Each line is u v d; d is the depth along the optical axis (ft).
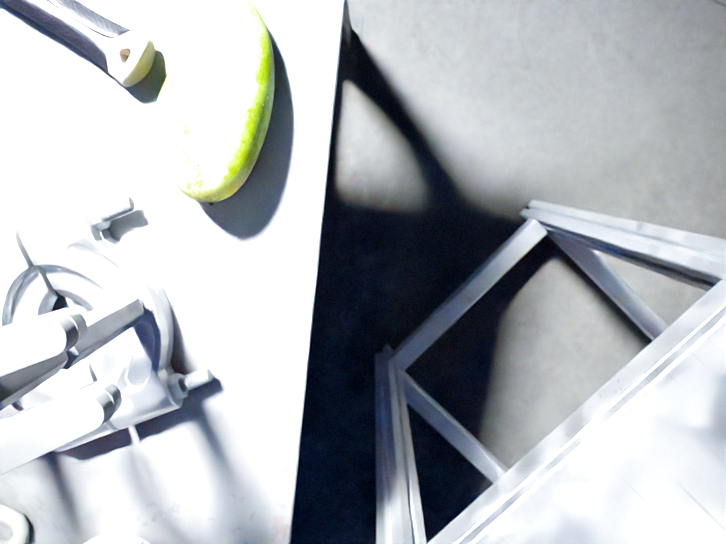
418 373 4.444
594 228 2.820
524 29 3.988
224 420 1.601
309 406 4.513
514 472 1.837
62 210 1.429
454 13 3.980
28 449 0.760
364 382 4.467
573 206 4.193
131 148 1.475
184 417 1.602
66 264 1.437
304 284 1.527
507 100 4.073
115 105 1.457
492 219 4.223
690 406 1.637
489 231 4.239
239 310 1.544
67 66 1.443
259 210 1.496
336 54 1.423
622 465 1.673
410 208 4.223
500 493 1.812
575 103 4.066
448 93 4.074
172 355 1.571
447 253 4.275
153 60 1.424
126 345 1.505
